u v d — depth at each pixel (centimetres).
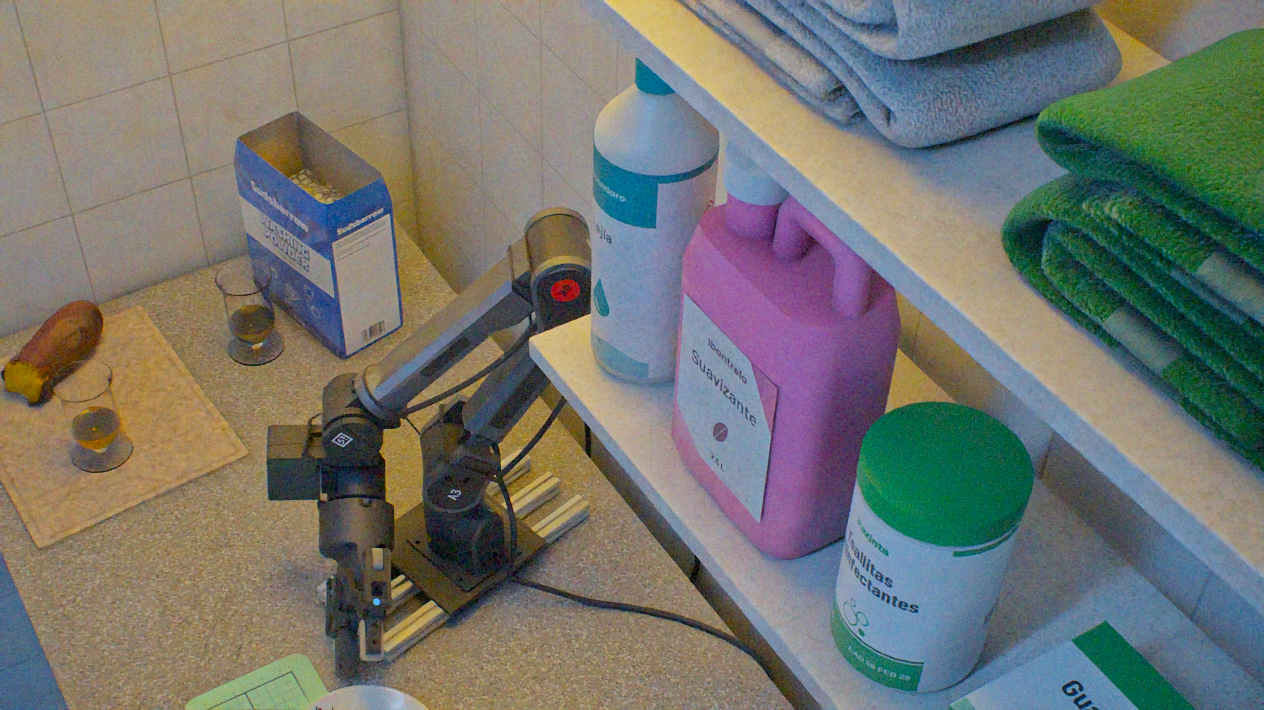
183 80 188.7
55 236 192.5
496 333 210.4
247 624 165.1
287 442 156.6
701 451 111.6
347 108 204.0
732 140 87.5
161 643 163.2
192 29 185.1
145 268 202.5
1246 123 68.2
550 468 181.7
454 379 192.0
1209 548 65.7
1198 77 71.3
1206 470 67.6
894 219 79.8
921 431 95.4
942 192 81.5
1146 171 68.3
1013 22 80.2
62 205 190.3
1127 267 71.4
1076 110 70.6
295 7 190.7
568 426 199.5
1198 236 66.9
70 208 191.2
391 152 212.3
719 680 160.9
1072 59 85.9
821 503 105.7
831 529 108.6
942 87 82.3
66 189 189.3
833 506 106.8
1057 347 73.1
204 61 188.6
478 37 180.4
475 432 156.5
